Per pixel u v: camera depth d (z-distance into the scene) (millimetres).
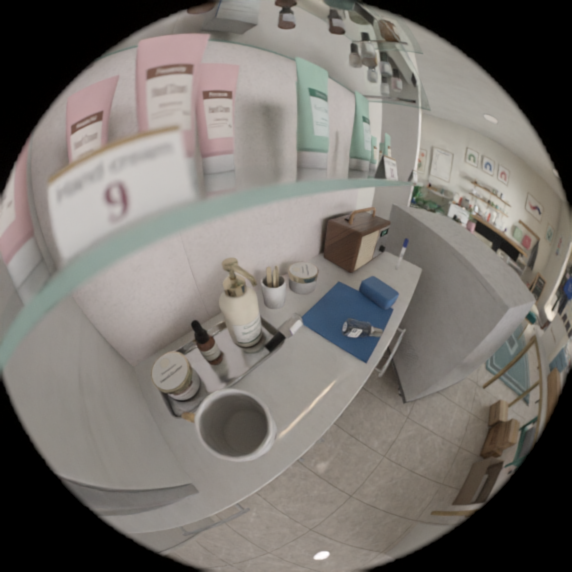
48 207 65
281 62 152
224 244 313
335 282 465
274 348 289
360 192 610
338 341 325
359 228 429
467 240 646
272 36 91
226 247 319
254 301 269
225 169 147
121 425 106
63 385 55
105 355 173
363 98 154
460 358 469
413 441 651
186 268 279
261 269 415
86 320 159
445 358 560
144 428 148
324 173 403
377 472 555
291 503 464
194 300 319
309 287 416
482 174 1745
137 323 244
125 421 120
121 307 212
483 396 679
